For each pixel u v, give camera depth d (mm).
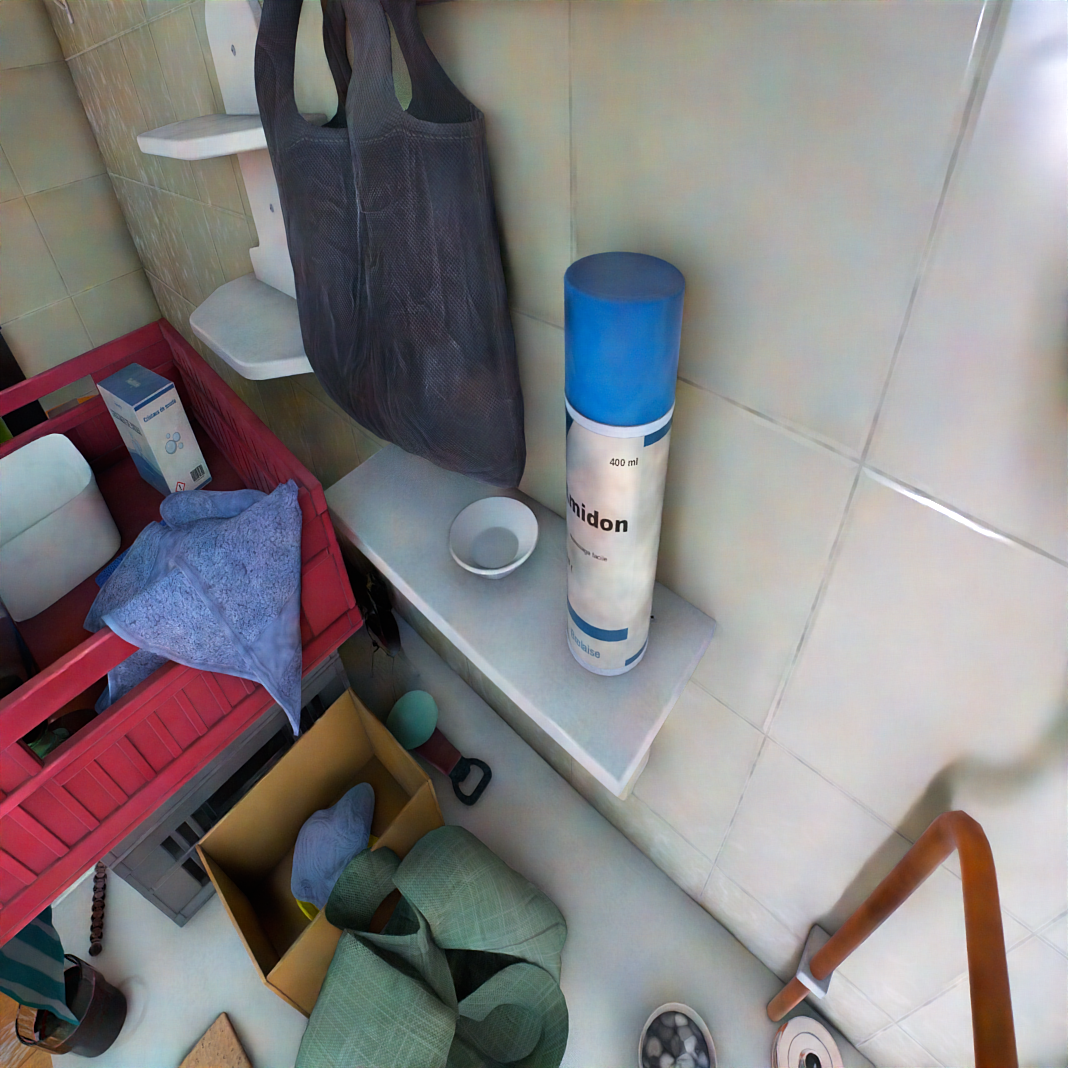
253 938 473
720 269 259
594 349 228
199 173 711
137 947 541
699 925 553
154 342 631
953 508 225
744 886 487
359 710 632
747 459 296
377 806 651
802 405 259
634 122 256
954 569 235
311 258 389
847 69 185
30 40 973
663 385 238
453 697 761
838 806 355
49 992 357
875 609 275
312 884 533
